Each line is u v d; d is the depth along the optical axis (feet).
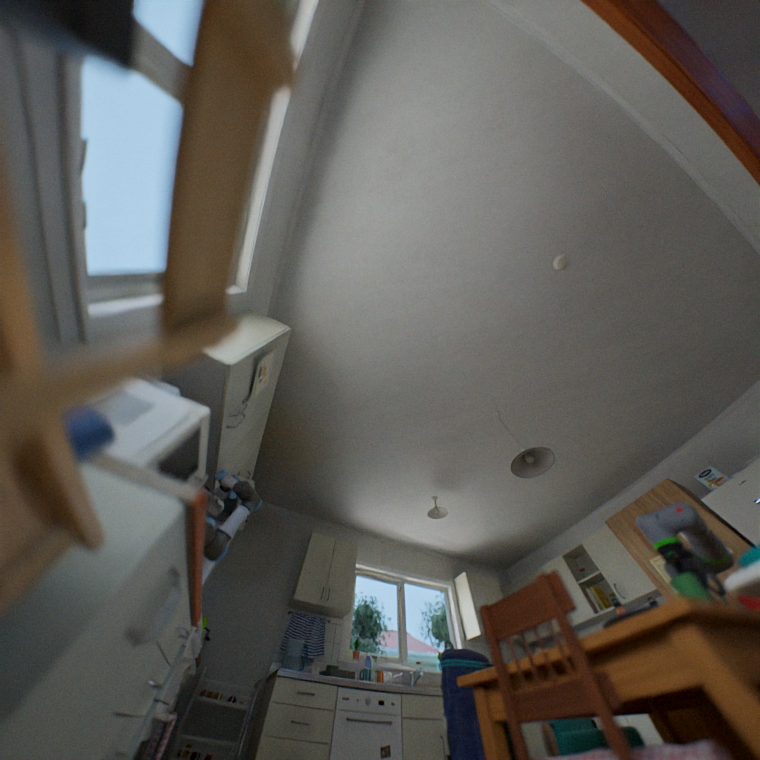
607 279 5.310
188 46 0.417
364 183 4.663
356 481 8.968
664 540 2.644
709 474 6.200
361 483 9.013
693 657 1.186
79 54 0.538
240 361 3.296
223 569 7.394
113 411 1.874
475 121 4.112
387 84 3.904
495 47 3.574
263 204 3.755
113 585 1.046
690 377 6.423
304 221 5.019
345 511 9.937
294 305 5.897
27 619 0.810
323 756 4.063
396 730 4.798
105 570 1.072
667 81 3.083
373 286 5.624
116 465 1.496
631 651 1.481
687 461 7.450
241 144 0.663
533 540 10.703
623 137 4.045
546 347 6.181
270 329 4.509
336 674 5.331
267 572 7.893
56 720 0.861
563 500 9.218
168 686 2.639
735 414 6.695
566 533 10.267
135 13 0.539
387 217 4.941
